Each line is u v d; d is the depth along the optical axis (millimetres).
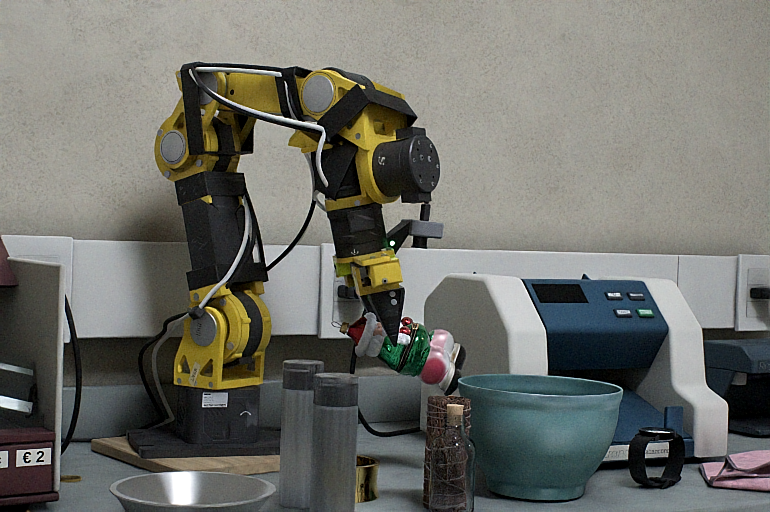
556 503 1191
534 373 1363
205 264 1332
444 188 1706
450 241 1714
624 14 1859
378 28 1645
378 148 1229
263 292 1373
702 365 1469
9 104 1405
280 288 1530
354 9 1626
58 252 1381
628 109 1869
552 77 1794
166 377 1511
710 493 1261
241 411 1331
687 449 1407
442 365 1271
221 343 1314
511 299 1392
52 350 1097
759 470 1296
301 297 1545
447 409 1109
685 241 1936
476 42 1725
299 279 1542
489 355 1391
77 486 1193
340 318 1563
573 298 1430
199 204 1337
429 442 1146
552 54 1793
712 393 1448
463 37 1714
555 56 1796
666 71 1905
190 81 1323
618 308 1447
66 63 1437
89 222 1457
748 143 1999
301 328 1546
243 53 1549
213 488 1106
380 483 1256
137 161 1484
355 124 1219
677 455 1317
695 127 1939
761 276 1940
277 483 1239
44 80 1424
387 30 1652
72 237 1447
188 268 1468
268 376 1580
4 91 1402
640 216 1888
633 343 1447
